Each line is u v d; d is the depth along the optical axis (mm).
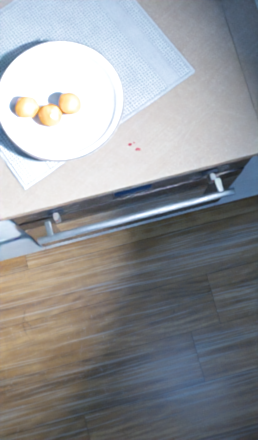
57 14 1412
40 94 1371
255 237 2249
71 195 1346
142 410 2149
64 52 1361
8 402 2153
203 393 2159
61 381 2165
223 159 1360
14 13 1412
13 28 1406
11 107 1345
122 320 2200
